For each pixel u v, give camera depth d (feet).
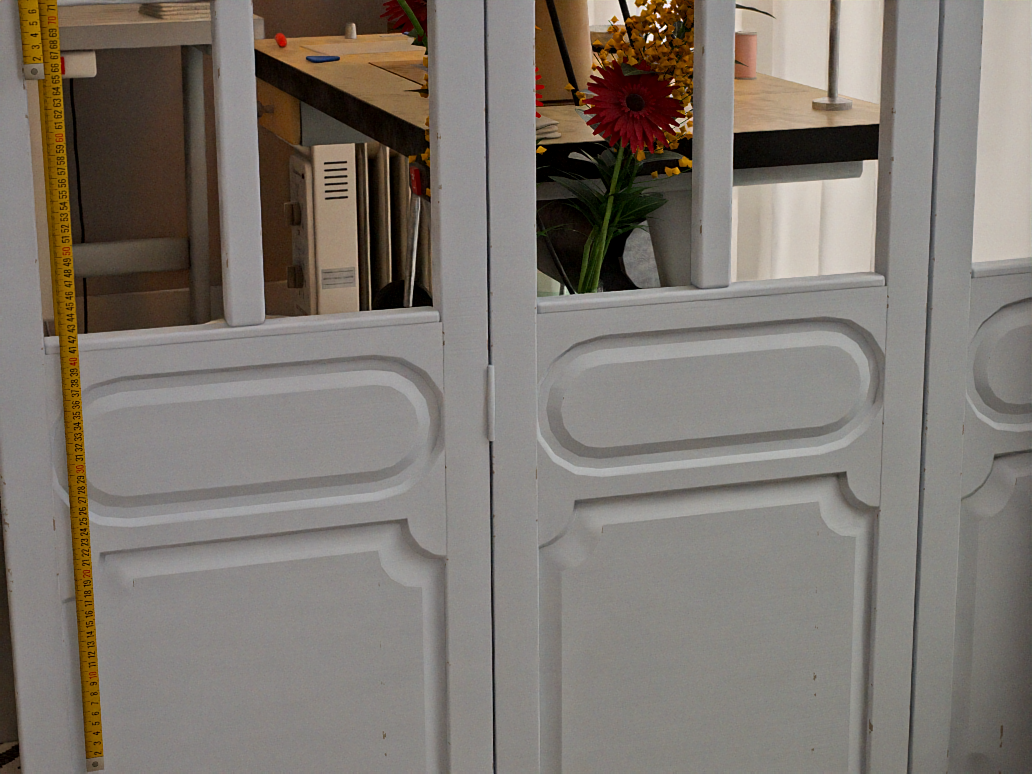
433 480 6.634
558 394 6.700
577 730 7.007
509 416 6.656
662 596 6.977
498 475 6.695
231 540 6.499
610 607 6.931
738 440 6.930
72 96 11.734
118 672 6.478
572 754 7.023
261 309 6.338
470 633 6.799
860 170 7.603
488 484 6.692
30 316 6.128
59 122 5.987
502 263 6.525
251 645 6.588
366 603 6.671
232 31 6.111
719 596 7.039
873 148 7.439
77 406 6.200
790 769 7.286
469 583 6.756
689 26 6.852
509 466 6.698
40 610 6.350
